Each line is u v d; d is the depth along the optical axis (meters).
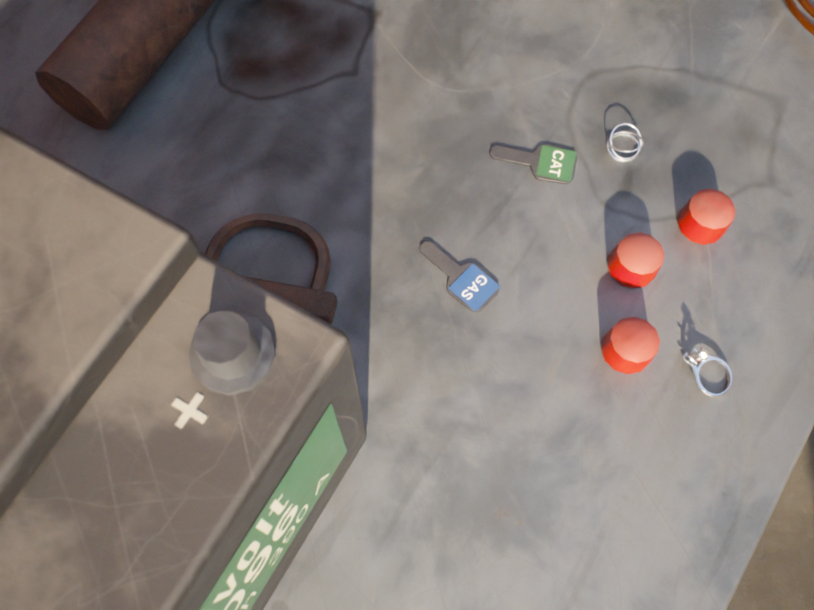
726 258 0.451
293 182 0.463
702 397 0.422
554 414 0.416
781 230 0.458
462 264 0.447
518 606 0.382
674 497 0.402
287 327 0.264
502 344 0.430
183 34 0.482
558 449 0.410
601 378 0.424
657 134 0.480
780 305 0.441
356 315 0.434
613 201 0.463
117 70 0.444
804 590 1.194
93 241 0.255
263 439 0.250
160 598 0.233
